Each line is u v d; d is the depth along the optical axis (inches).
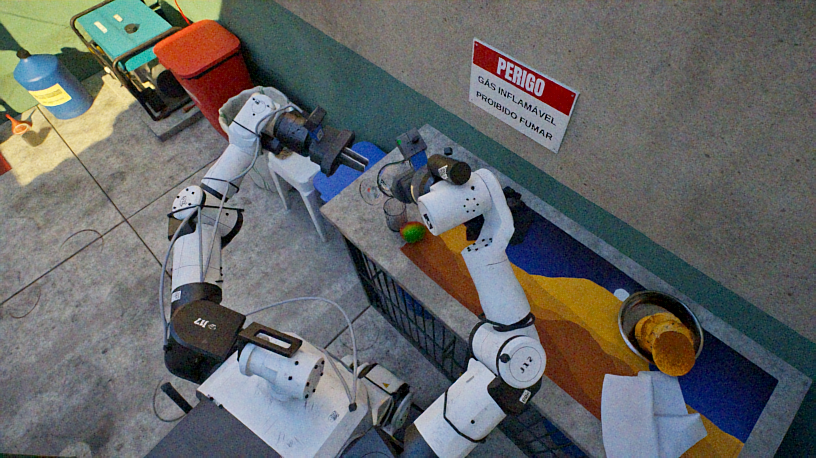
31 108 115.04
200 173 99.94
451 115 53.82
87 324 81.93
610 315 43.81
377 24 52.53
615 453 37.38
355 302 81.21
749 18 25.29
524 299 26.19
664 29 29.09
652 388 36.95
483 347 26.83
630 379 38.91
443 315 44.82
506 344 24.89
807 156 27.87
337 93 74.24
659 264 44.38
